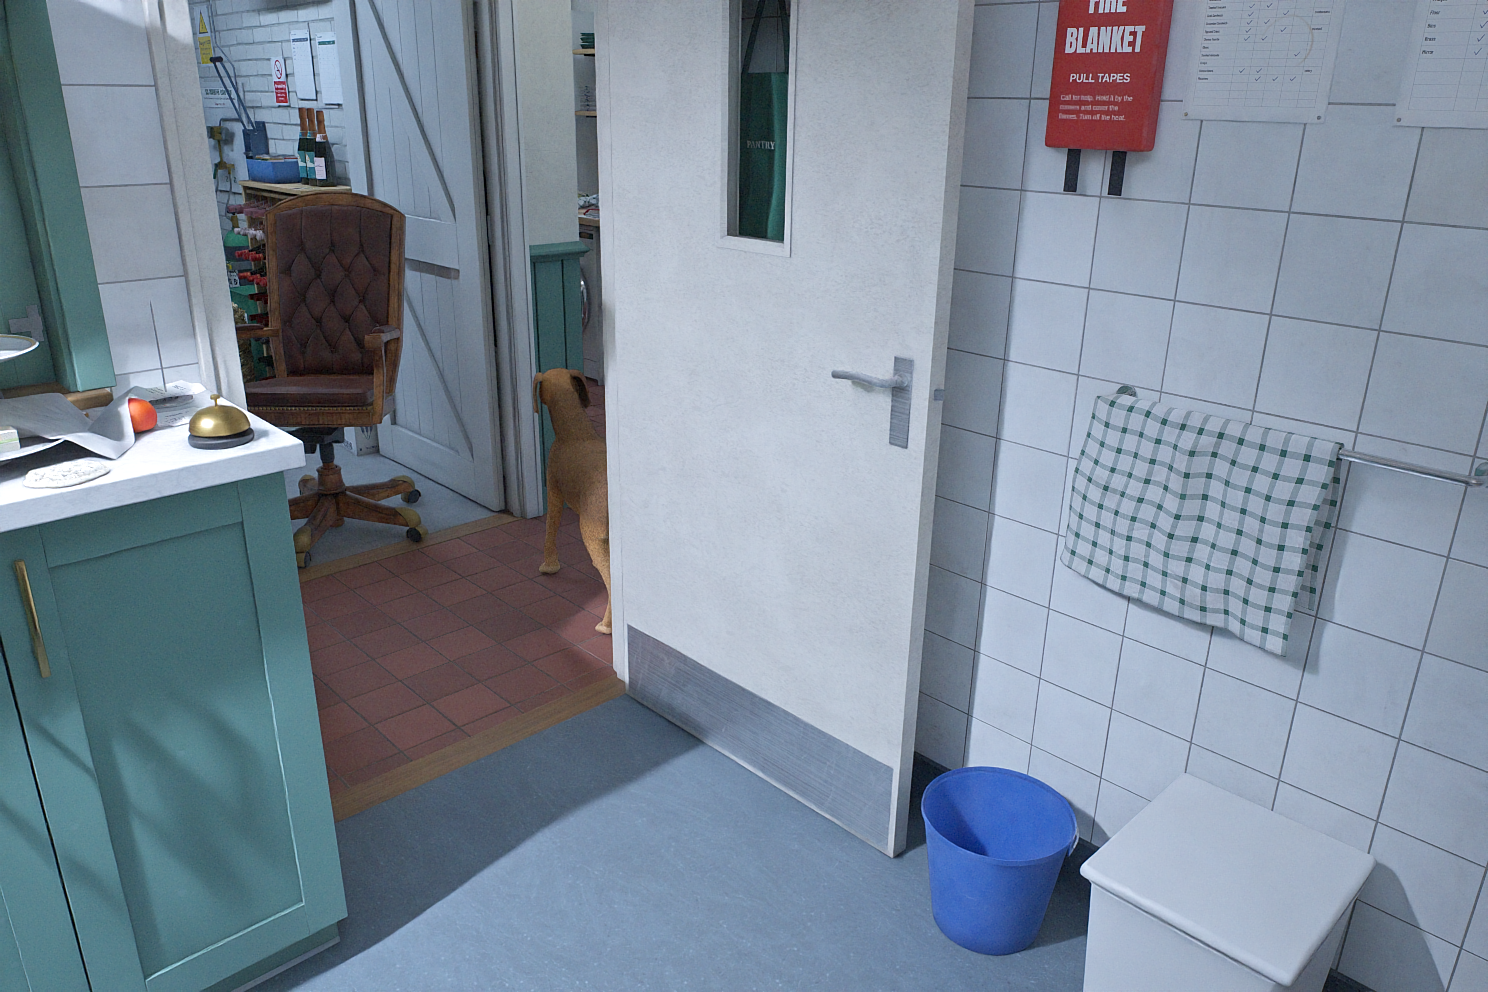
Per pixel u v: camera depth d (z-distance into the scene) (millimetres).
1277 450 1583
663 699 2684
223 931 1740
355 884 2119
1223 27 1566
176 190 1739
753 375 2176
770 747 2416
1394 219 1468
